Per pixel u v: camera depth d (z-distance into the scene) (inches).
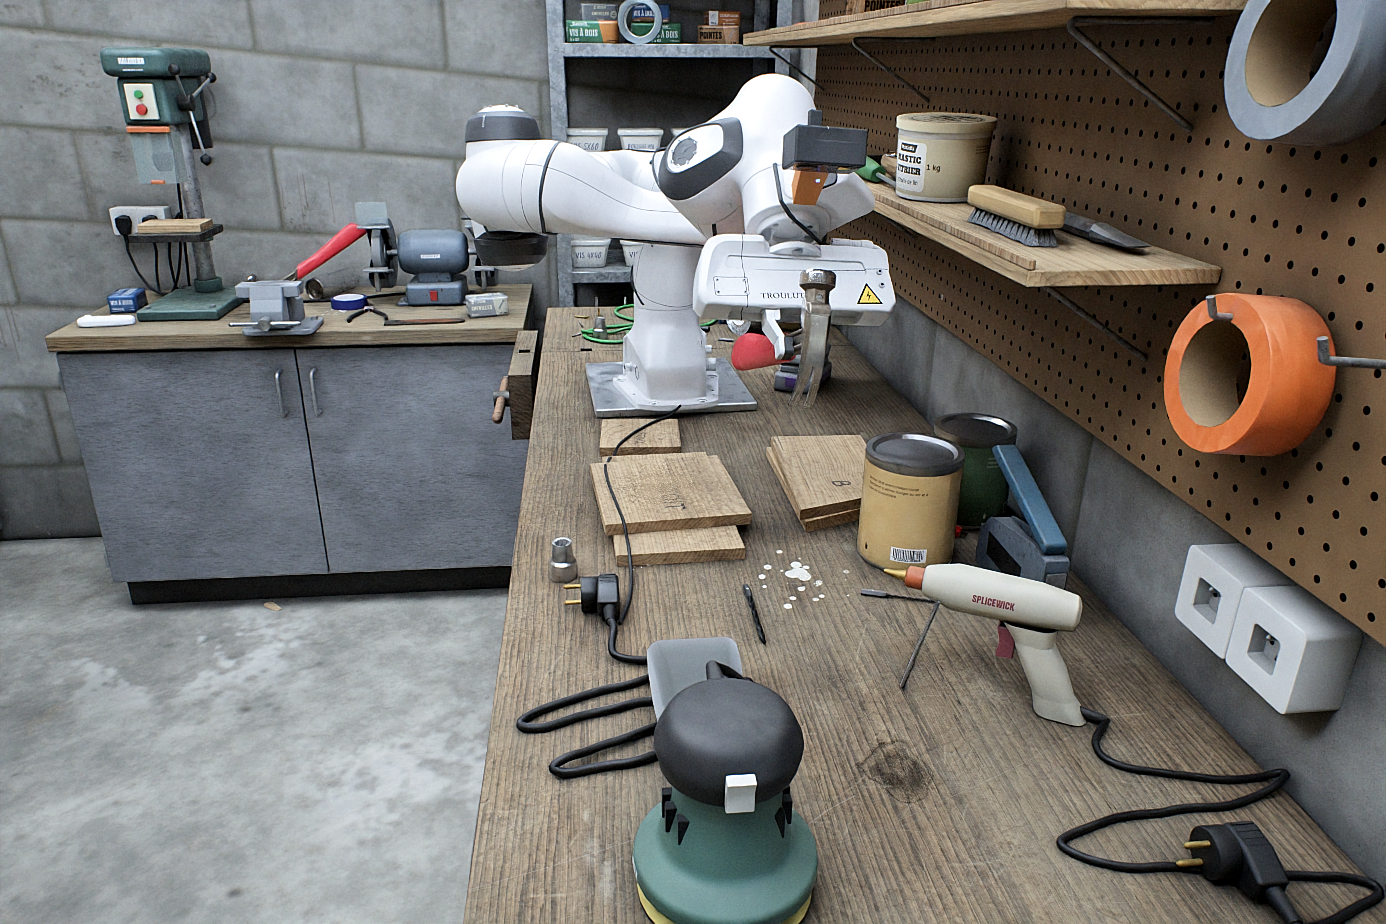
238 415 96.33
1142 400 34.95
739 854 24.10
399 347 95.30
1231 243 29.84
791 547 45.07
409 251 100.64
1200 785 30.27
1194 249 31.67
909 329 65.30
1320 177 26.14
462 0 101.95
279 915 67.65
